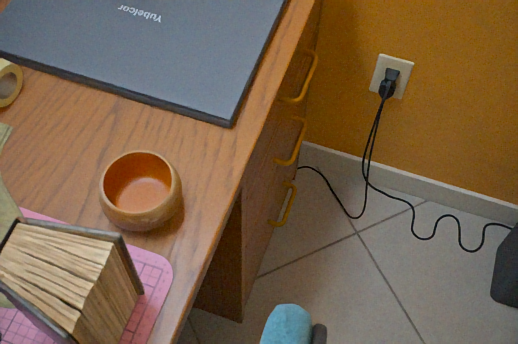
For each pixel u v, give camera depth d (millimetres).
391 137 1407
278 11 815
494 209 1485
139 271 649
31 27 790
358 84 1293
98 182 704
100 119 747
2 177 704
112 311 559
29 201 689
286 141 1153
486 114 1238
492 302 1422
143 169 694
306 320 503
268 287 1427
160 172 691
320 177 1579
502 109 1211
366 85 1288
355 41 1192
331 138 1490
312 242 1487
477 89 1189
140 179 697
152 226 643
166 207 636
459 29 1083
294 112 1137
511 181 1392
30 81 774
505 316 1406
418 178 1488
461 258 1475
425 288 1435
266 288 1426
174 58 770
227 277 1153
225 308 1324
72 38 782
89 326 509
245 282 1209
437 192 1507
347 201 1545
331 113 1408
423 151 1410
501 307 1416
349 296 1421
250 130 744
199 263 657
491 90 1179
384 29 1142
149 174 697
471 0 1024
